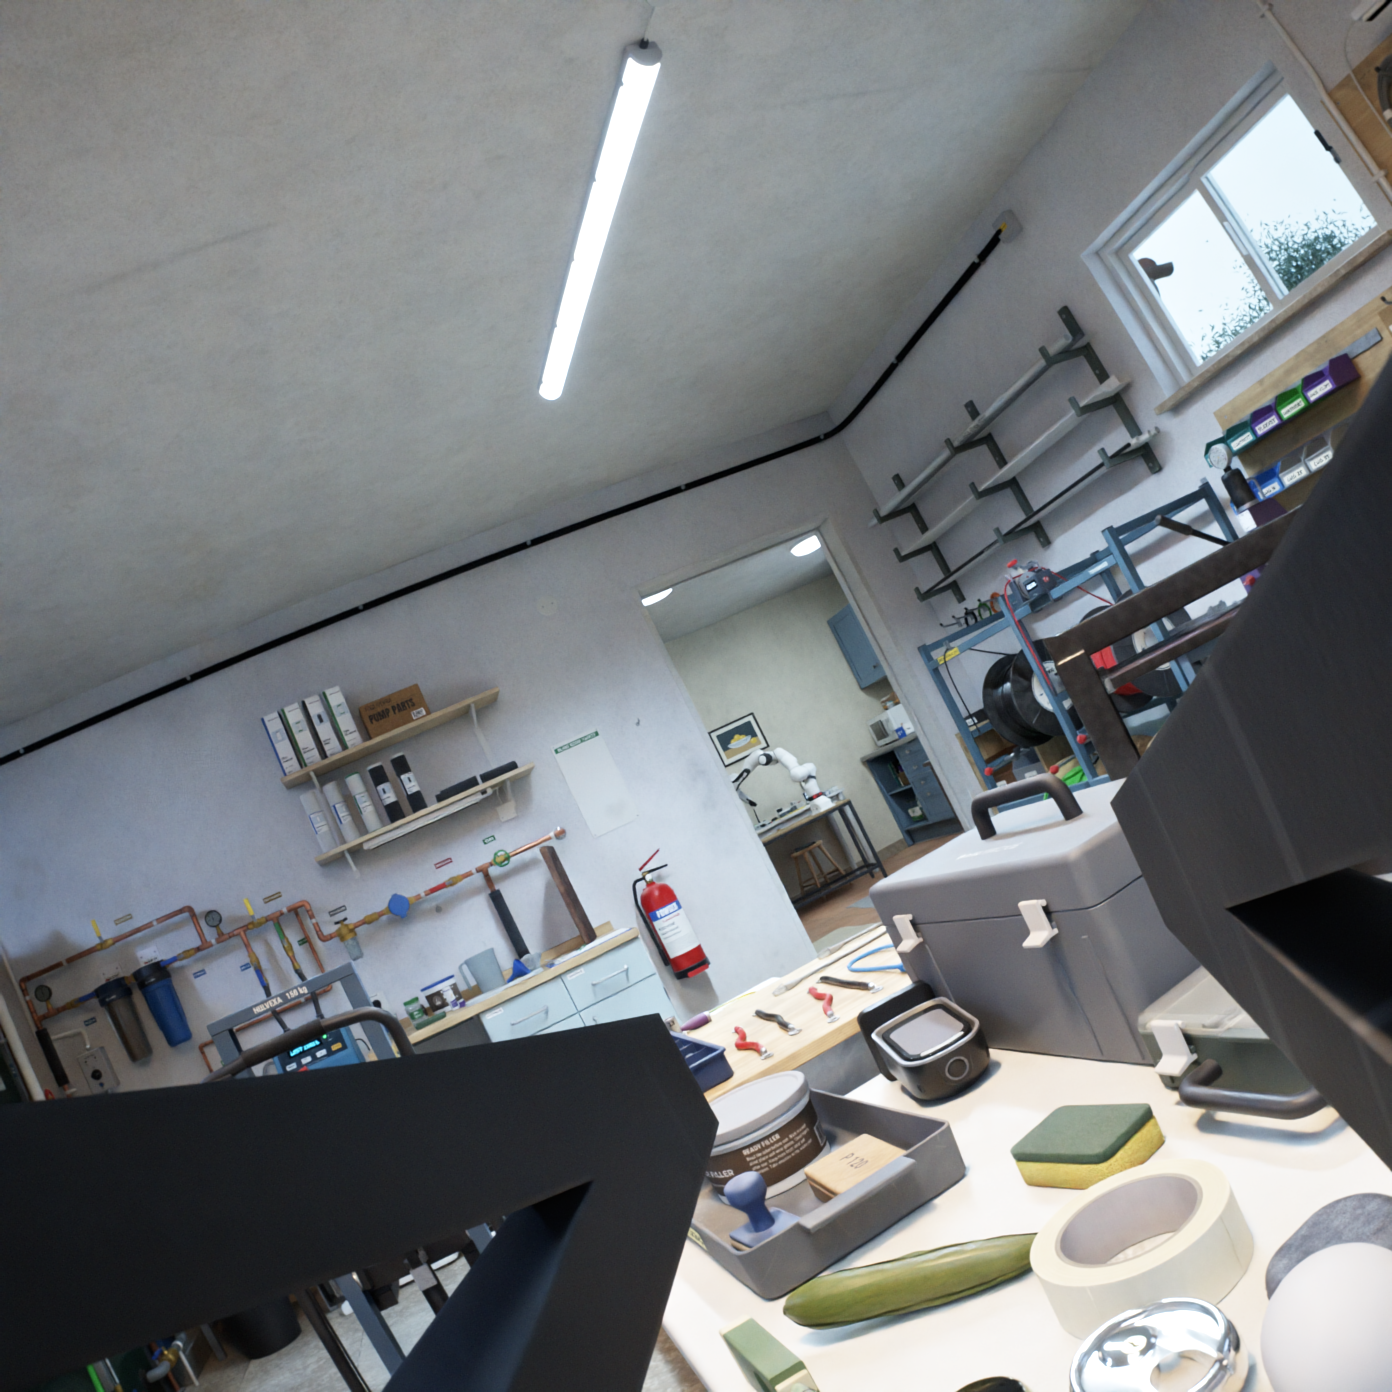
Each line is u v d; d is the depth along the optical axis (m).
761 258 3.267
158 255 1.937
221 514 3.164
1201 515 3.310
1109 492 3.659
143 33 1.418
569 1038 0.065
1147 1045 0.691
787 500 4.933
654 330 3.432
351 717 4.033
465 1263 3.266
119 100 1.517
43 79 1.396
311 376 2.696
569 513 4.635
